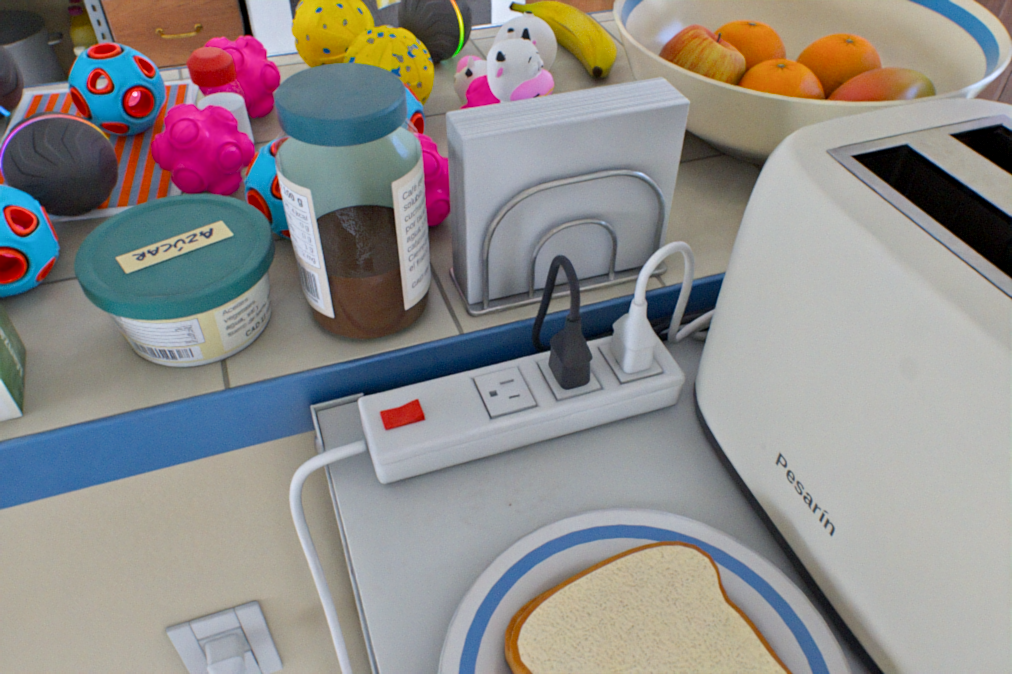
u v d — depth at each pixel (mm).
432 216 577
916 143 380
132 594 595
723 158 693
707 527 426
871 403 338
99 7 2158
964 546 309
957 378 295
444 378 490
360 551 436
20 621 572
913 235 327
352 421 504
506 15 2308
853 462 357
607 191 519
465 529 446
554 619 368
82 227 612
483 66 711
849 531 371
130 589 590
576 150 489
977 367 288
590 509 457
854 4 762
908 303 312
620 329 485
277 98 435
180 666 677
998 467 286
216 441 509
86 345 518
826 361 360
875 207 342
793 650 382
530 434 478
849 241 337
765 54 694
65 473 484
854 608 381
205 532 578
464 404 474
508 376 491
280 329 530
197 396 485
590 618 369
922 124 395
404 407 468
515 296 550
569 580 383
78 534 536
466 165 470
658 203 534
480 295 540
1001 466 285
